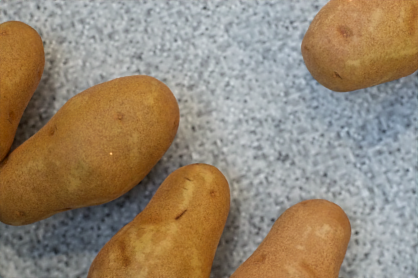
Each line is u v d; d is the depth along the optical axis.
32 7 0.500
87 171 0.422
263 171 0.476
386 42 0.433
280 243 0.424
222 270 0.463
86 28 0.497
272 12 0.498
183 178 0.437
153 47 0.494
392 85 0.487
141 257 0.405
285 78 0.489
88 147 0.419
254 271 0.415
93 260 0.429
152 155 0.435
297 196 0.473
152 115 0.425
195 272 0.415
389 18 0.431
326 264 0.421
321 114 0.483
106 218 0.471
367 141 0.479
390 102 0.485
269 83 0.488
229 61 0.491
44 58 0.473
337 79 0.443
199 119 0.483
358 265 0.463
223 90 0.487
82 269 0.464
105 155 0.421
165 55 0.493
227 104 0.485
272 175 0.475
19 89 0.449
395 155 0.477
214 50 0.493
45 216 0.446
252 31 0.496
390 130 0.481
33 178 0.429
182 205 0.426
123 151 0.424
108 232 0.469
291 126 0.482
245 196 0.473
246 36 0.495
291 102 0.485
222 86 0.488
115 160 0.423
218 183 0.439
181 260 0.409
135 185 0.448
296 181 0.475
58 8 0.500
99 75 0.490
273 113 0.484
